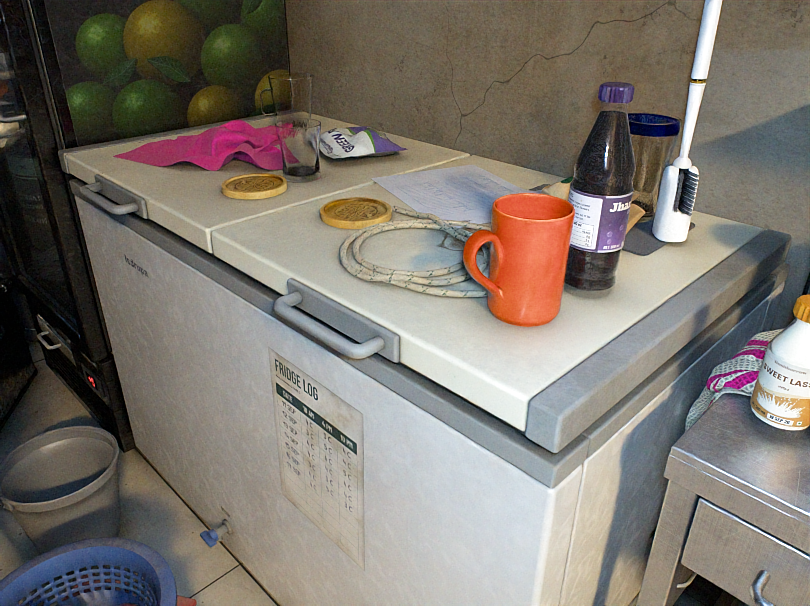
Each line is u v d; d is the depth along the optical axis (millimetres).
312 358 859
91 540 1112
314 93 1751
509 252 660
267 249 878
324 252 870
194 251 1027
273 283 852
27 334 2281
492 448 650
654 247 883
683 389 805
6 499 1316
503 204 699
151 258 1163
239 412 1103
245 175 1139
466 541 740
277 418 999
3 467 1410
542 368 626
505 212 706
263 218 983
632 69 1106
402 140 1409
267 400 1005
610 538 799
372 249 880
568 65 1189
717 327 824
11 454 1443
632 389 666
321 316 776
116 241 1269
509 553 690
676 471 627
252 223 964
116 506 1487
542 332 686
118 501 1503
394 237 918
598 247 718
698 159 1076
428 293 761
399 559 868
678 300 749
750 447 620
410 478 782
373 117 1613
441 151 1329
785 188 996
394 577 895
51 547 1403
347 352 686
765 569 594
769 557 587
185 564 1454
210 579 1419
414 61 1455
